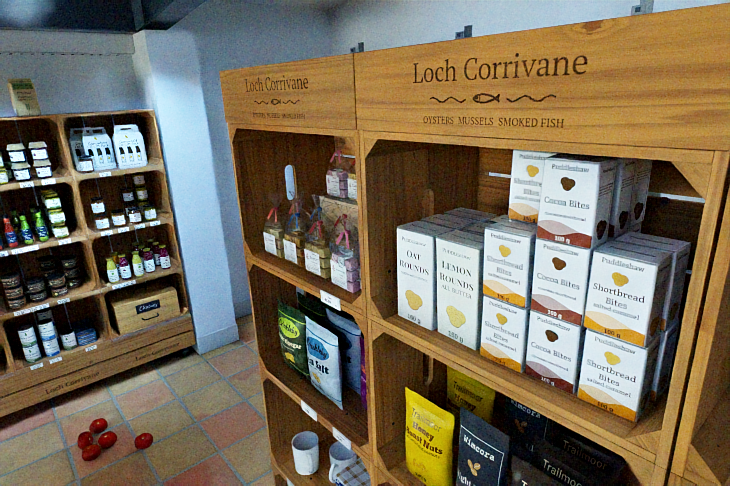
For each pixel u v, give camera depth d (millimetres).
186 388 3002
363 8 3580
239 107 1070
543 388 639
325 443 1524
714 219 425
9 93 2495
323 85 813
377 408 943
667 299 557
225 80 1092
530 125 536
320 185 1357
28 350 2699
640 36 432
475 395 955
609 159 542
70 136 2795
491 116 572
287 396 1445
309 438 1448
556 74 499
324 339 1119
